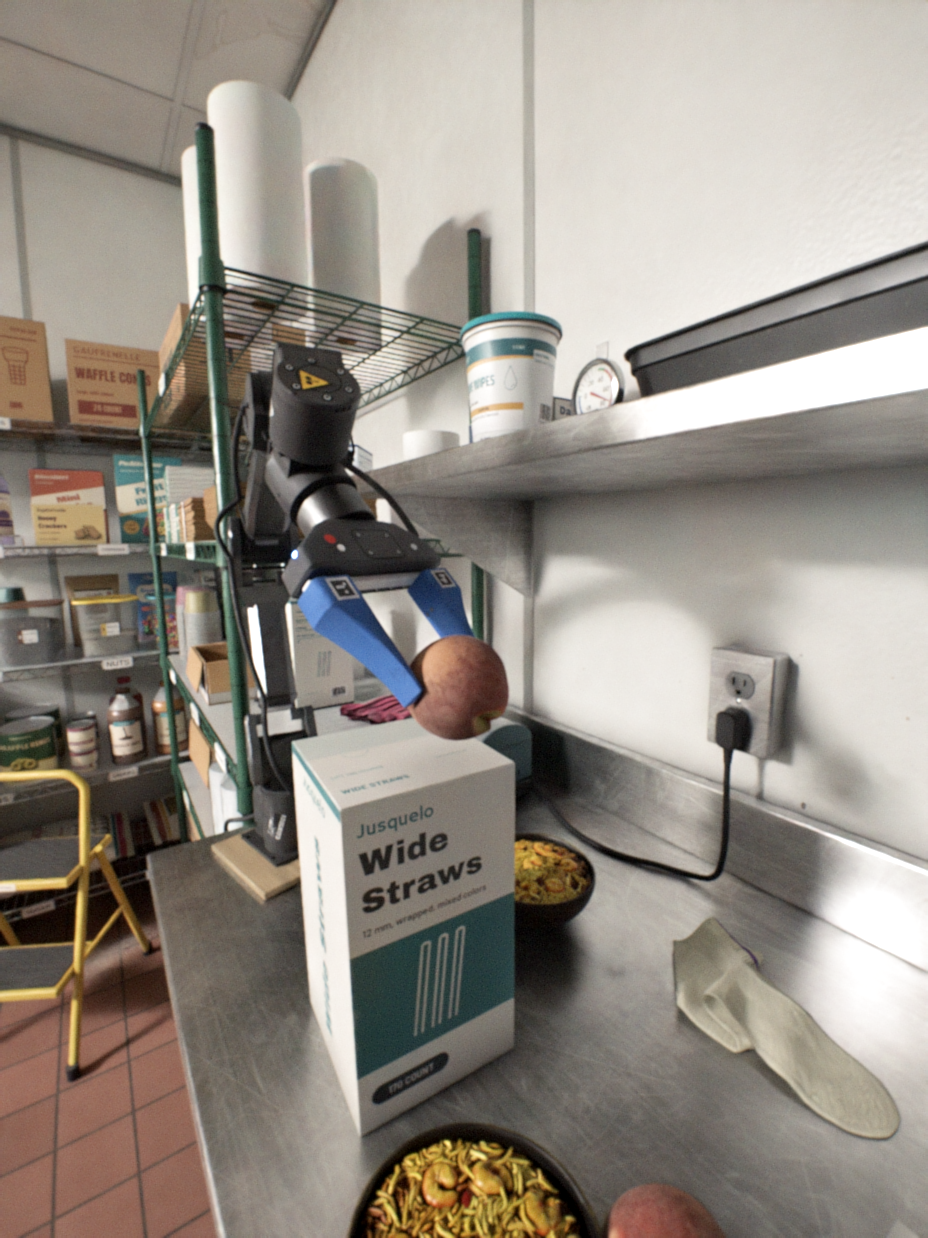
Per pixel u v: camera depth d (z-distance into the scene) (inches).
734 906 22.48
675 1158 13.07
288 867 25.19
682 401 12.87
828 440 13.75
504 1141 11.98
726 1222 11.69
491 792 14.58
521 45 31.96
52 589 76.40
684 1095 14.66
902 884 19.01
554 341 23.05
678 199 24.80
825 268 20.18
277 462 15.67
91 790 81.94
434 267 41.95
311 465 15.49
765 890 23.36
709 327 13.61
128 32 55.09
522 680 37.75
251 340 37.11
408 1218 10.37
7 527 63.99
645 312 26.91
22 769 63.08
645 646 28.89
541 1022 17.15
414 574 16.37
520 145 32.92
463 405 40.49
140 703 75.92
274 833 25.89
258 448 17.39
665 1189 10.45
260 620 27.13
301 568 13.18
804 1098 14.29
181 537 51.38
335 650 45.39
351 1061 13.63
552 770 34.32
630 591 29.37
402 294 46.35
